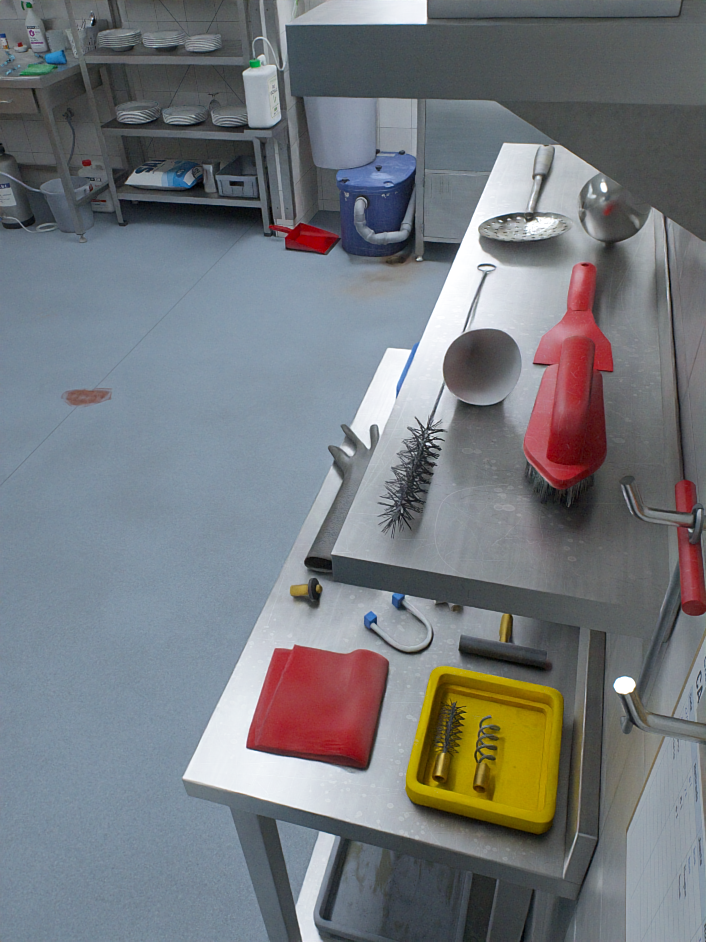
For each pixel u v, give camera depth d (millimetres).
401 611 1053
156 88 4454
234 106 4210
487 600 543
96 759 1869
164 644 2132
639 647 638
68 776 1838
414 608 1041
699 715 297
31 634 2183
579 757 782
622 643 743
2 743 1916
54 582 2337
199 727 1924
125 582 2323
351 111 3845
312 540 1170
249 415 2982
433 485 613
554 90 329
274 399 3060
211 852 1681
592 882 709
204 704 1975
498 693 927
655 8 311
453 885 1412
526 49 322
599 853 692
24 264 4221
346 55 343
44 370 3323
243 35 3714
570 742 889
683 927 300
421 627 1030
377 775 869
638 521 570
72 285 3981
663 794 369
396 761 881
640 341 770
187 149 4637
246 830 991
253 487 2642
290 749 890
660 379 715
